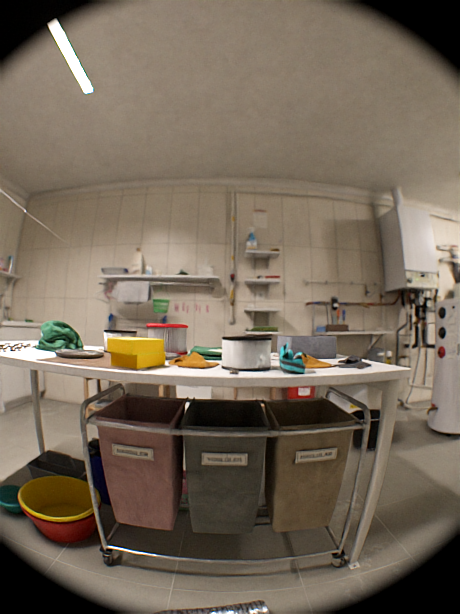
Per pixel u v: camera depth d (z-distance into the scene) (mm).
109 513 1040
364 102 1630
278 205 3110
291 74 1483
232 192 3077
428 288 2618
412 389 2909
